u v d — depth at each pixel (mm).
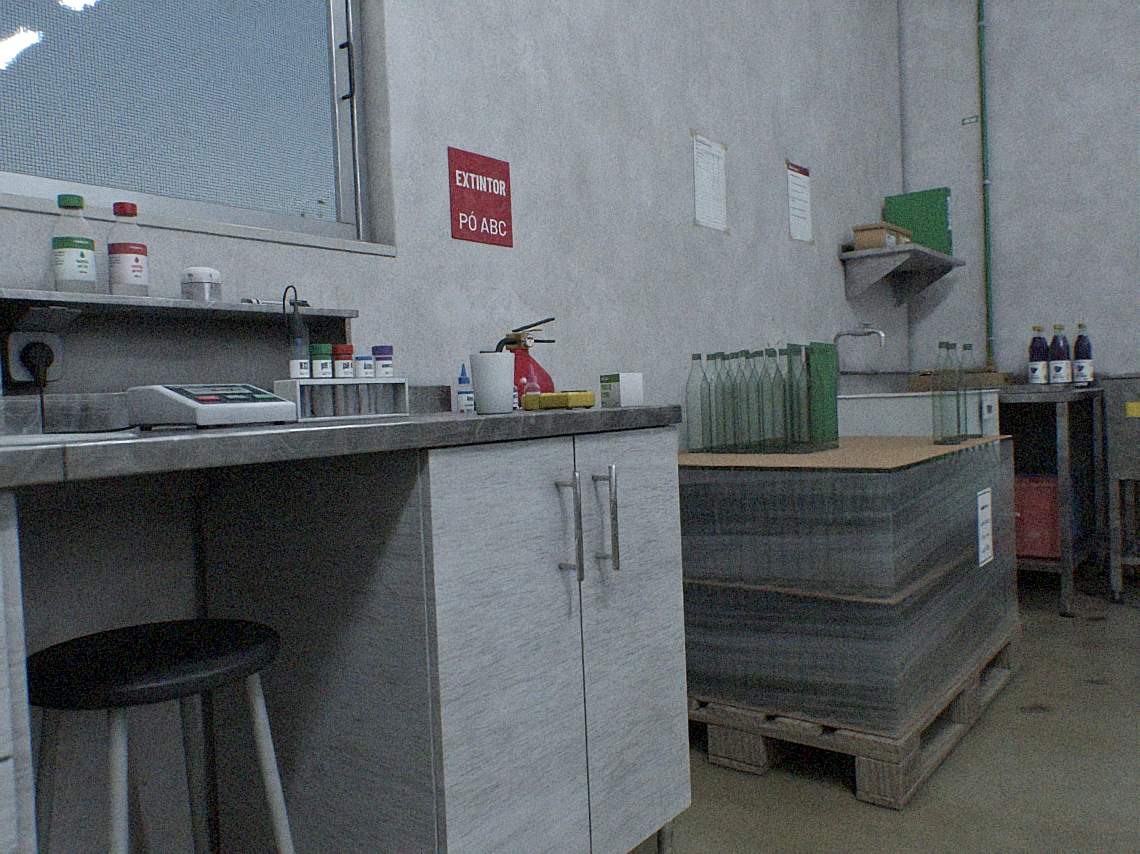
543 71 2333
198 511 1567
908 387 4281
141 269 1385
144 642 1188
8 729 781
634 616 1545
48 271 1381
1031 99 4234
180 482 1467
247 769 1478
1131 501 3972
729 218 3124
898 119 4570
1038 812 1894
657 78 2769
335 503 1298
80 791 1406
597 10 2526
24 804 807
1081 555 3594
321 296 1777
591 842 1440
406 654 1217
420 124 1991
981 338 4422
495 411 1404
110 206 1536
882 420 3177
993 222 4362
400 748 1235
